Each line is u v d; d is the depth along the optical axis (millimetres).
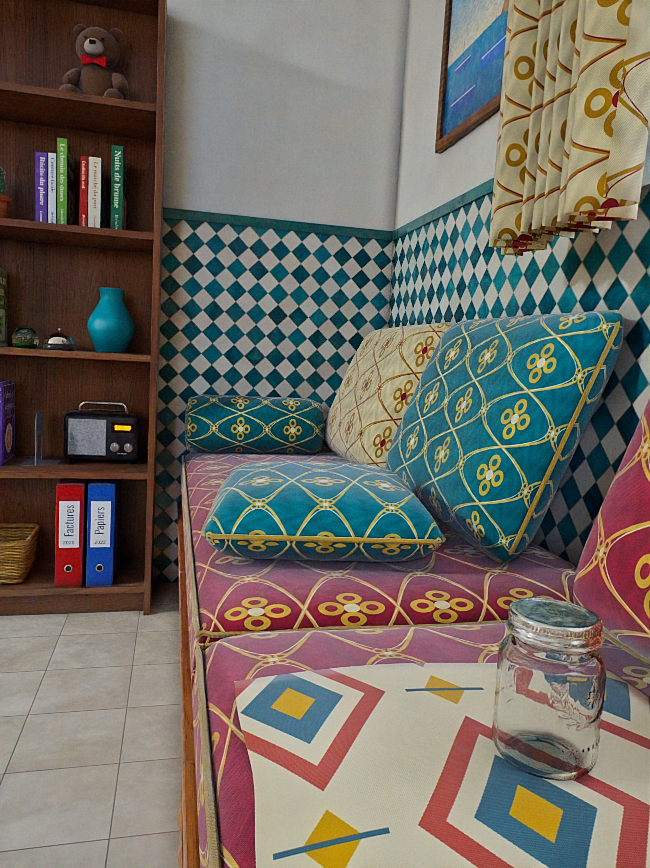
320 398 2309
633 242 1094
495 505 1069
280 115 2169
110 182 2066
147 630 1875
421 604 922
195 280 2170
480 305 1629
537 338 1114
